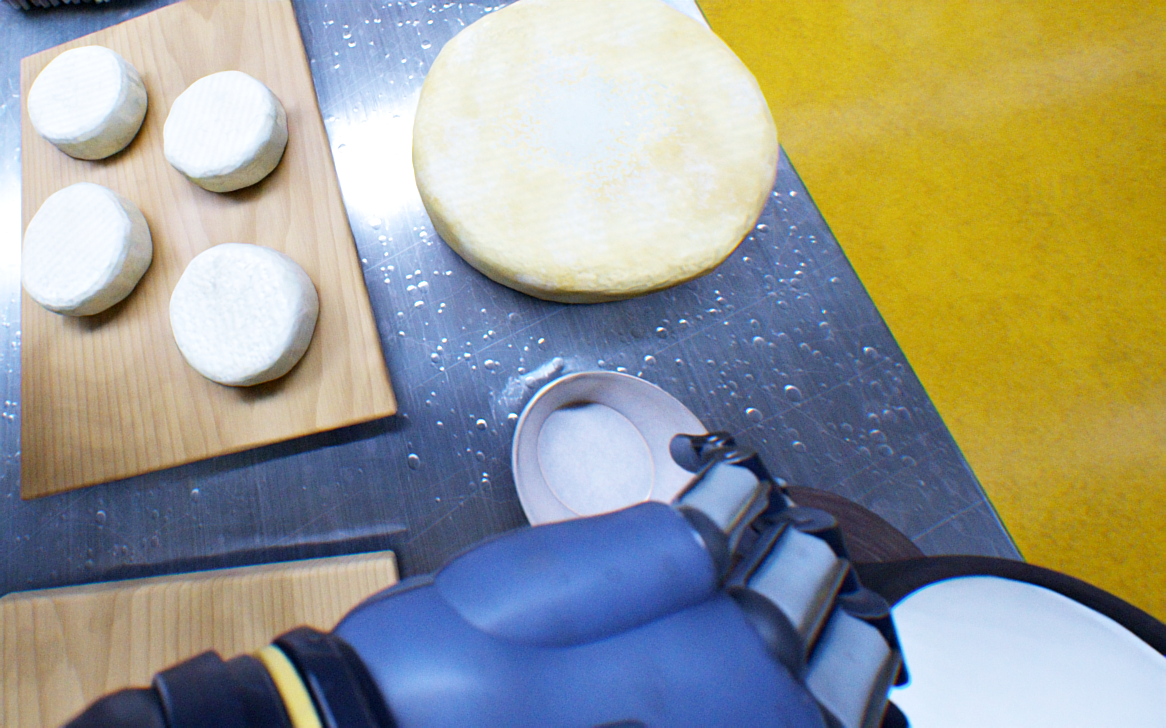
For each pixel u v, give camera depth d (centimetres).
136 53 43.5
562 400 29.8
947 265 98.9
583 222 27.2
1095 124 101.0
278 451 33.4
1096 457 85.9
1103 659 17.0
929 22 113.9
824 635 12.6
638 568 11.0
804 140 111.7
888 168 106.4
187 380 33.2
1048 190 99.2
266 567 29.5
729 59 28.2
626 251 26.2
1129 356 89.0
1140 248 93.4
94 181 40.1
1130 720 16.8
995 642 19.7
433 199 30.0
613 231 26.7
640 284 25.9
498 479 30.2
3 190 45.6
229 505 32.9
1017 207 99.4
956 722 20.4
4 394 39.0
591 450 29.3
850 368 28.2
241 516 32.6
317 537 31.2
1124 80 102.4
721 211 25.8
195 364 29.6
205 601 28.8
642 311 31.4
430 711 9.7
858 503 26.4
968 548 24.9
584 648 10.4
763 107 27.1
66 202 35.3
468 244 29.0
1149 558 80.9
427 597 11.3
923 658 22.1
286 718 9.2
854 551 24.7
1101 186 97.6
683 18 29.7
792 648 10.6
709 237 25.5
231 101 35.1
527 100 30.4
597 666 10.2
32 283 33.6
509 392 31.5
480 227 28.2
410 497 30.9
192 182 36.6
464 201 28.9
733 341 29.8
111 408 33.7
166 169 38.9
